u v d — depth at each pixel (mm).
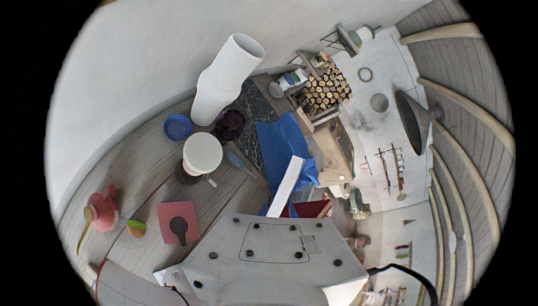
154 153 269
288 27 349
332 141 1708
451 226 724
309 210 417
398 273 1481
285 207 530
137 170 221
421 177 2058
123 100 131
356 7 307
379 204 3134
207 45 220
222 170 416
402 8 292
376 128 2125
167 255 206
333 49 1279
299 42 562
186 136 344
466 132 451
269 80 768
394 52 1192
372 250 2515
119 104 126
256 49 242
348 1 247
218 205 370
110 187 121
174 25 103
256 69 621
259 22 247
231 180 429
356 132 2373
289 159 648
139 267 127
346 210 3197
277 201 222
